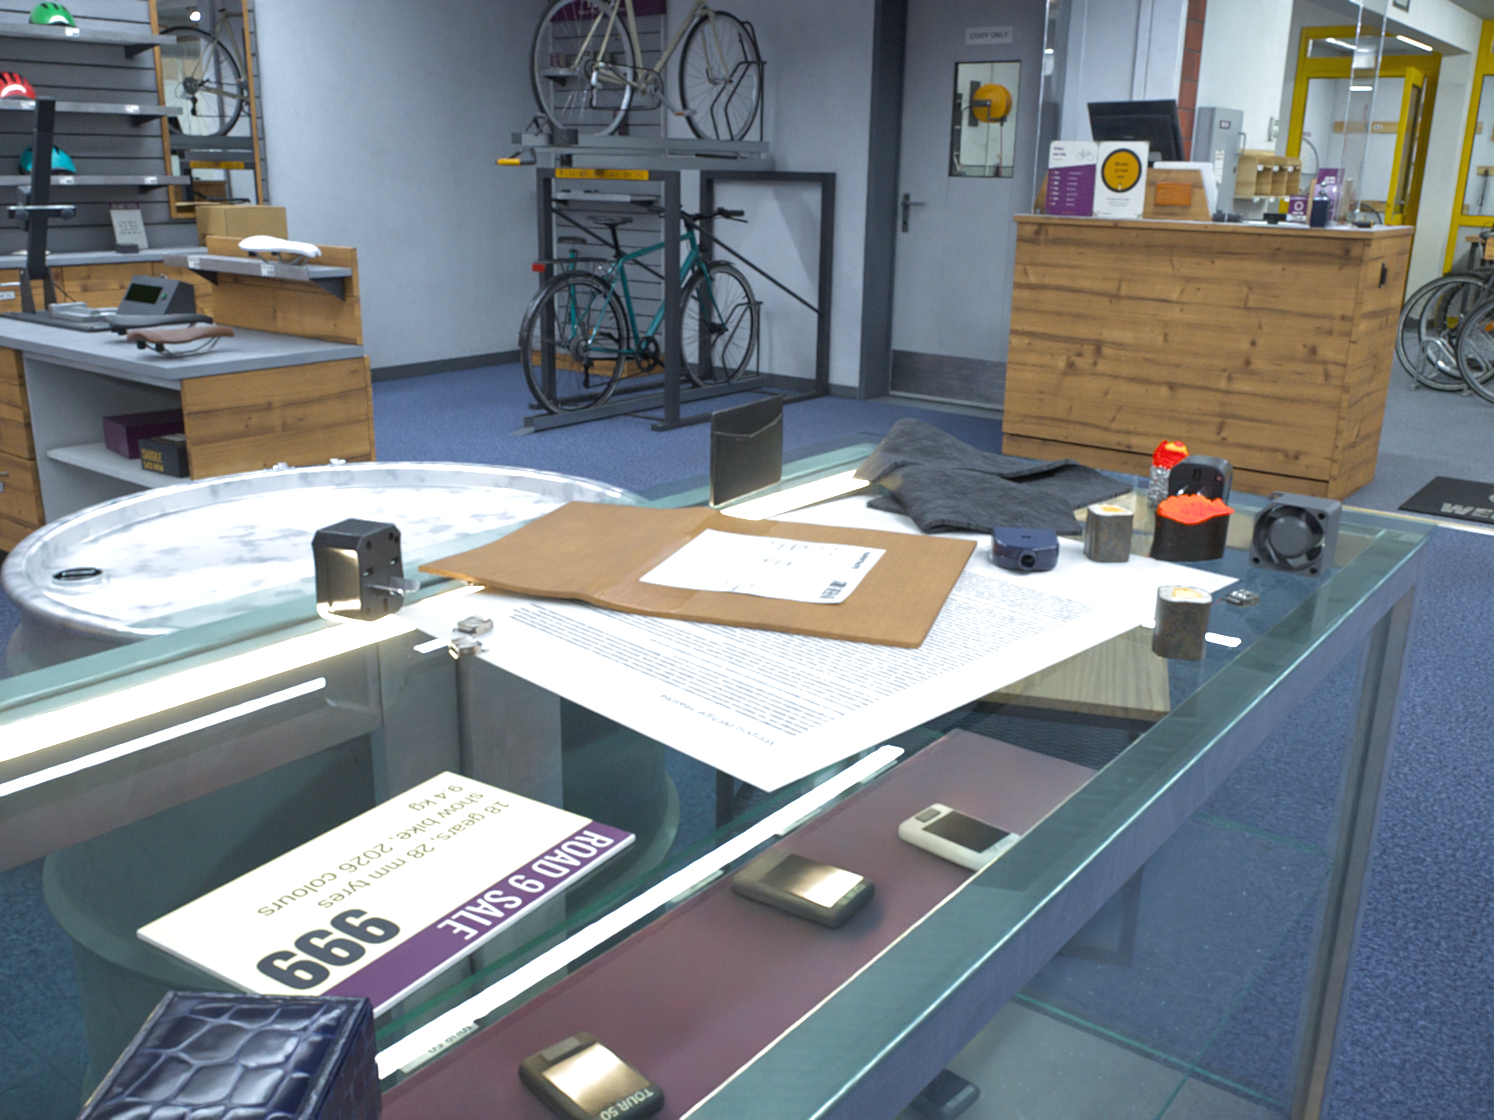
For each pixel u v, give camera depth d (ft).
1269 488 16.988
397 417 21.168
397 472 5.205
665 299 20.112
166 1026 1.049
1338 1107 5.877
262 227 20.602
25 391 11.735
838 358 23.633
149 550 4.308
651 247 21.502
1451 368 28.501
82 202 19.557
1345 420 16.187
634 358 21.613
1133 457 18.027
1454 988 6.757
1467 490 17.542
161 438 11.247
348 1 22.482
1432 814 8.613
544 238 21.406
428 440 19.484
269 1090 0.977
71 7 18.851
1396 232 16.395
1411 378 27.410
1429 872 7.890
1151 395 17.634
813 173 22.817
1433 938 7.203
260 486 5.018
